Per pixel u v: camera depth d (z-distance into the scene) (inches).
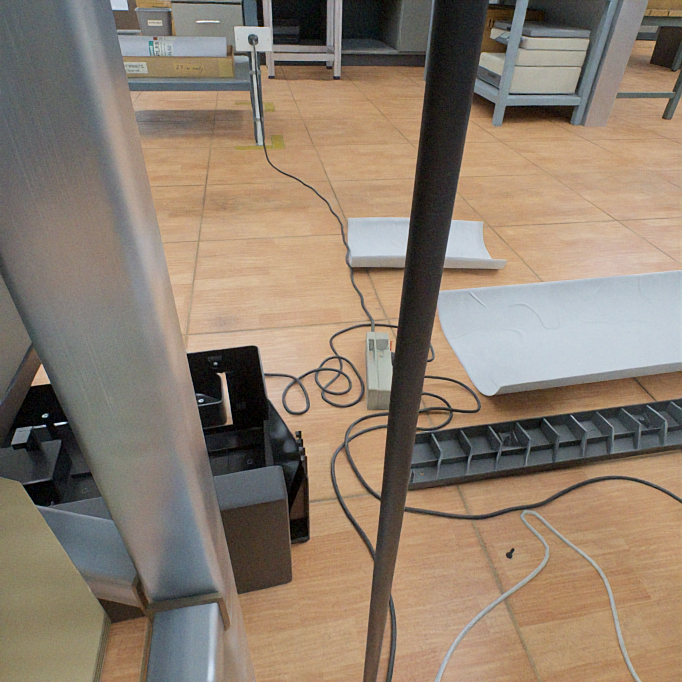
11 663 8.48
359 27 150.27
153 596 9.63
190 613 9.66
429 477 27.20
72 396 6.30
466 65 2.02
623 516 25.77
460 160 2.31
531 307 39.96
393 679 19.55
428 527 24.90
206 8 120.86
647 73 142.66
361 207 57.40
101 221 5.01
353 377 33.76
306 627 20.98
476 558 23.67
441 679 19.61
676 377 34.84
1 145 4.44
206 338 36.70
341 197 59.66
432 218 2.44
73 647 8.71
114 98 4.83
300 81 116.70
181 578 9.41
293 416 30.68
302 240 50.12
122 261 5.31
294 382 32.92
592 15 86.55
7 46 4.01
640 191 64.60
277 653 20.16
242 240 49.69
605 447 29.33
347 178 65.00
